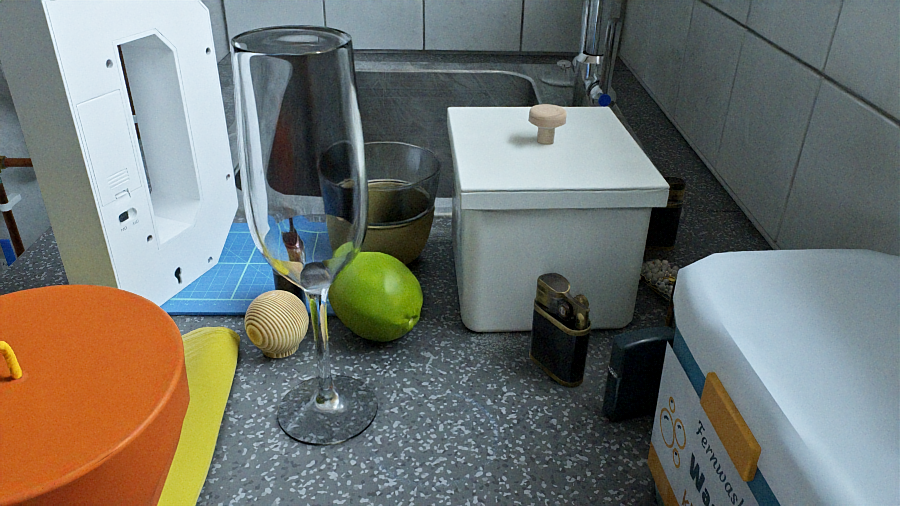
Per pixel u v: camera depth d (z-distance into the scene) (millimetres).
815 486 209
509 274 456
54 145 415
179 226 508
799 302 290
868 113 460
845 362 256
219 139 520
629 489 368
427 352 463
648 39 957
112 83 419
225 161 532
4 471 176
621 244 451
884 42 443
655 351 390
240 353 459
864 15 465
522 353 464
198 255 524
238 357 455
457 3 1072
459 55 1107
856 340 268
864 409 235
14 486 173
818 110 521
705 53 747
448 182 1105
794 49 557
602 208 437
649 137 812
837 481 205
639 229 446
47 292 234
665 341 388
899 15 429
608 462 384
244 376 439
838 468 210
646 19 967
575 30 1095
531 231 441
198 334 451
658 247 584
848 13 483
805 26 540
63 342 215
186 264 514
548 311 430
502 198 424
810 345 265
